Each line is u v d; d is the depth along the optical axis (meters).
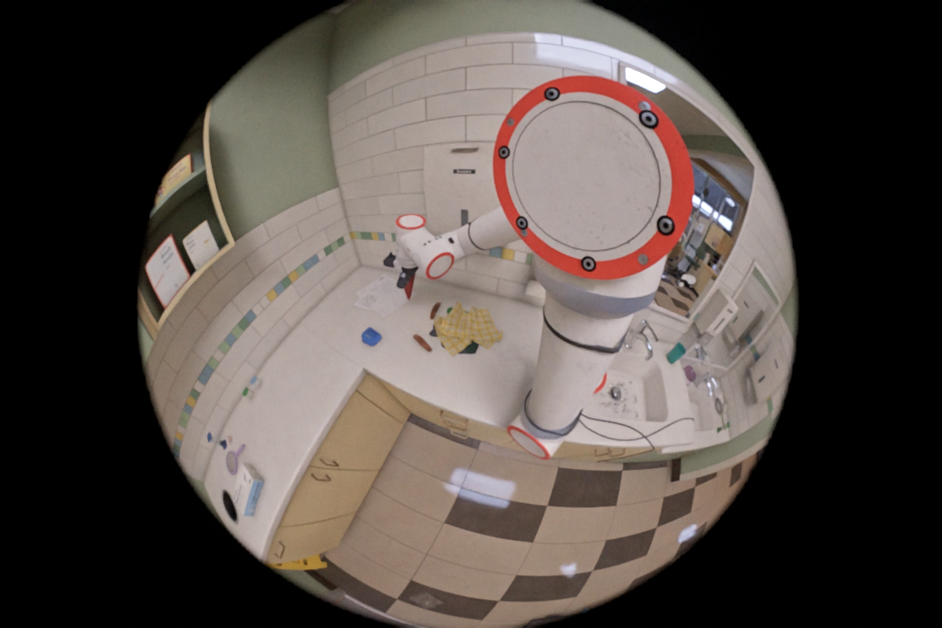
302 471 0.292
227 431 0.225
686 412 0.348
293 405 0.440
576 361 0.147
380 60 0.235
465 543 0.518
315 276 0.791
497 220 0.322
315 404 0.466
